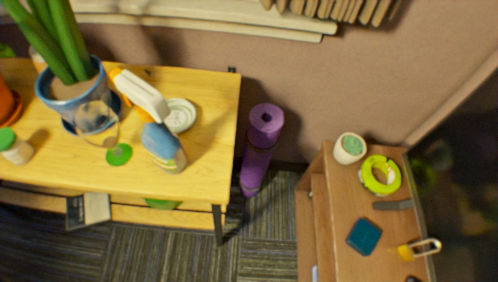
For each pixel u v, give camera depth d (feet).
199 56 2.418
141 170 1.676
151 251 3.578
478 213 1.475
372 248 2.034
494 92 1.428
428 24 1.953
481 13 1.781
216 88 2.114
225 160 1.773
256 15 1.829
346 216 2.246
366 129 3.305
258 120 2.509
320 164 3.007
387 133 3.356
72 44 1.325
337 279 1.964
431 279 1.795
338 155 2.442
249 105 3.010
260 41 2.239
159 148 1.416
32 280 3.132
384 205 2.282
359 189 2.396
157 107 1.121
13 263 3.194
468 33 1.965
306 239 3.405
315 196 3.048
